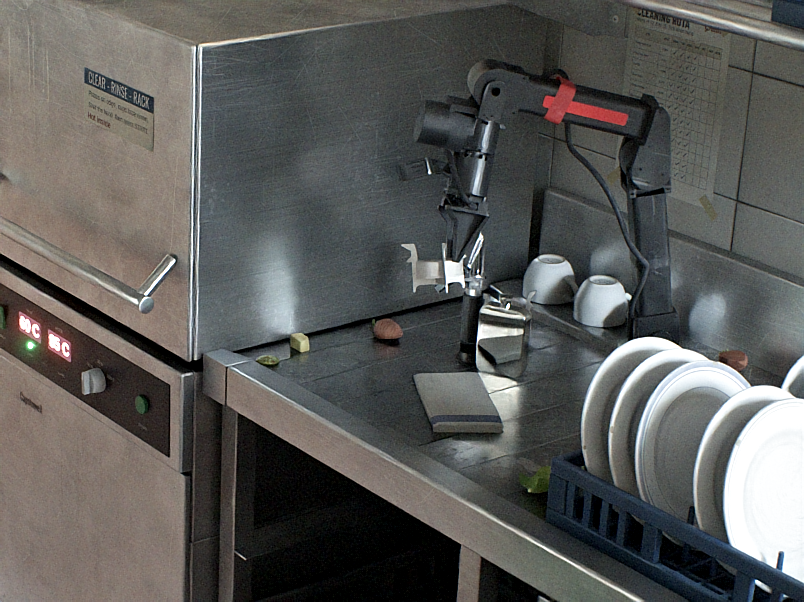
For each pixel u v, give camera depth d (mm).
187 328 2991
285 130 2969
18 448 3554
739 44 2948
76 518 3423
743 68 2952
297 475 3221
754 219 2995
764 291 2967
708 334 3080
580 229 3269
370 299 3185
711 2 2493
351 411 2864
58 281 3298
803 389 2567
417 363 3039
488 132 2742
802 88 2868
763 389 2375
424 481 2622
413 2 3126
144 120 2967
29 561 3614
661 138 2735
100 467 3311
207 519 3139
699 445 2319
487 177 2756
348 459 2756
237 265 3002
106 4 3065
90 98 3086
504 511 2532
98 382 3198
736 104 2978
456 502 2574
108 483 3300
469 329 3031
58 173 3222
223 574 3159
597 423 2471
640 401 2455
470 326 3029
